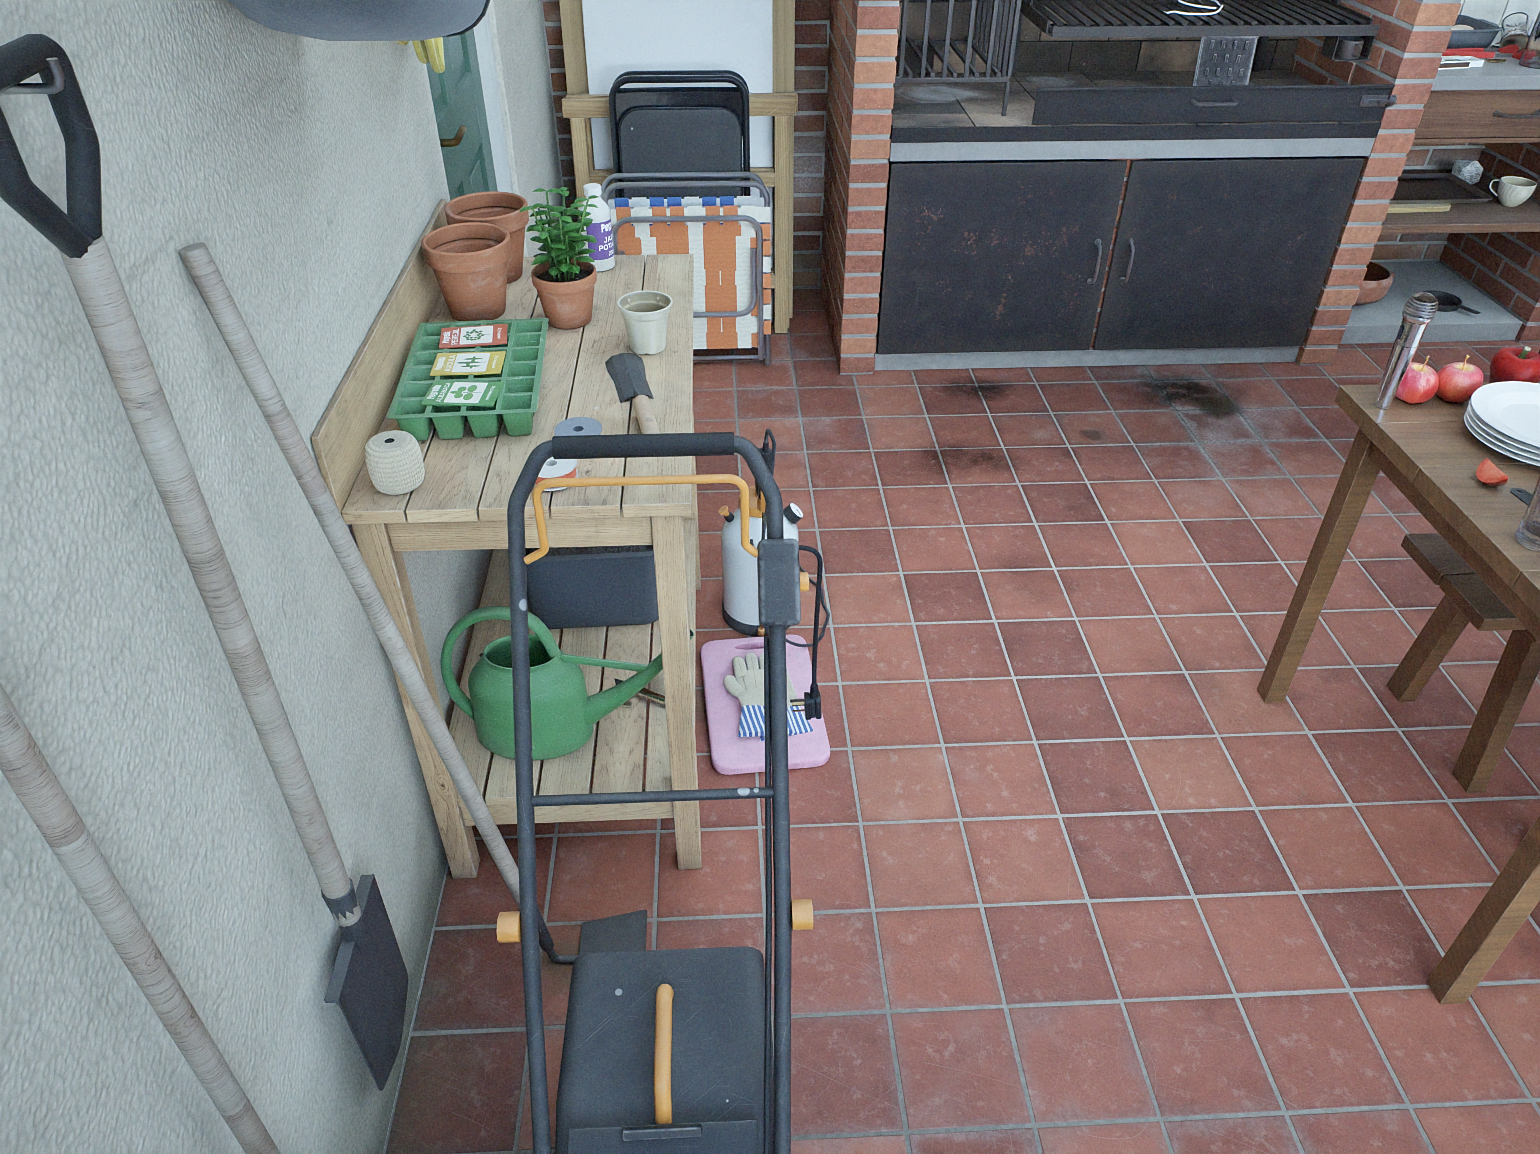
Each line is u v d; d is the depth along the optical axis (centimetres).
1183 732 234.4
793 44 352.6
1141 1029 180.7
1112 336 360.4
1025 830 213.3
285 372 135.7
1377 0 321.4
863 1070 175.0
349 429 154.9
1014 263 342.9
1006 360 366.3
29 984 83.1
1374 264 397.5
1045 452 325.1
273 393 119.1
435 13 122.6
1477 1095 172.3
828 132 375.5
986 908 199.2
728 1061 145.0
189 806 108.5
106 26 97.5
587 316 196.1
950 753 229.3
